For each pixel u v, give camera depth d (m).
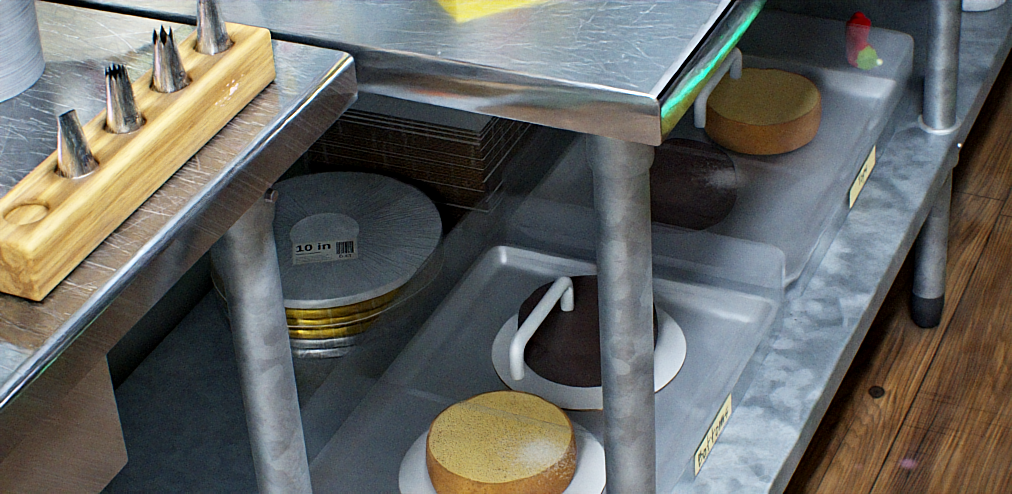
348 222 2.276
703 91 2.356
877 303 2.265
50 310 1.203
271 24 1.484
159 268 1.262
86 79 1.434
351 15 1.488
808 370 2.134
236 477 2.045
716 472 2.010
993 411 2.531
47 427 1.216
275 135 1.364
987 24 2.730
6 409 1.140
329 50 1.446
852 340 2.186
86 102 1.407
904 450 2.481
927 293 2.643
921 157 2.462
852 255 2.301
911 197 2.391
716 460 2.025
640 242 1.522
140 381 2.184
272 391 1.530
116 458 1.294
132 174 1.272
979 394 2.561
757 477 2.000
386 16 1.483
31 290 1.205
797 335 2.185
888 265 2.284
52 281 1.214
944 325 2.684
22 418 1.156
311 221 2.282
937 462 2.459
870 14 2.768
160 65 1.322
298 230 2.269
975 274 2.774
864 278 2.263
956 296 2.735
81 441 1.253
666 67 1.398
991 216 2.888
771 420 2.071
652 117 1.376
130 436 2.107
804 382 2.118
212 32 1.364
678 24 1.448
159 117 1.302
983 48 2.676
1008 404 2.540
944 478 2.434
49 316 1.198
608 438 1.631
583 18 1.463
